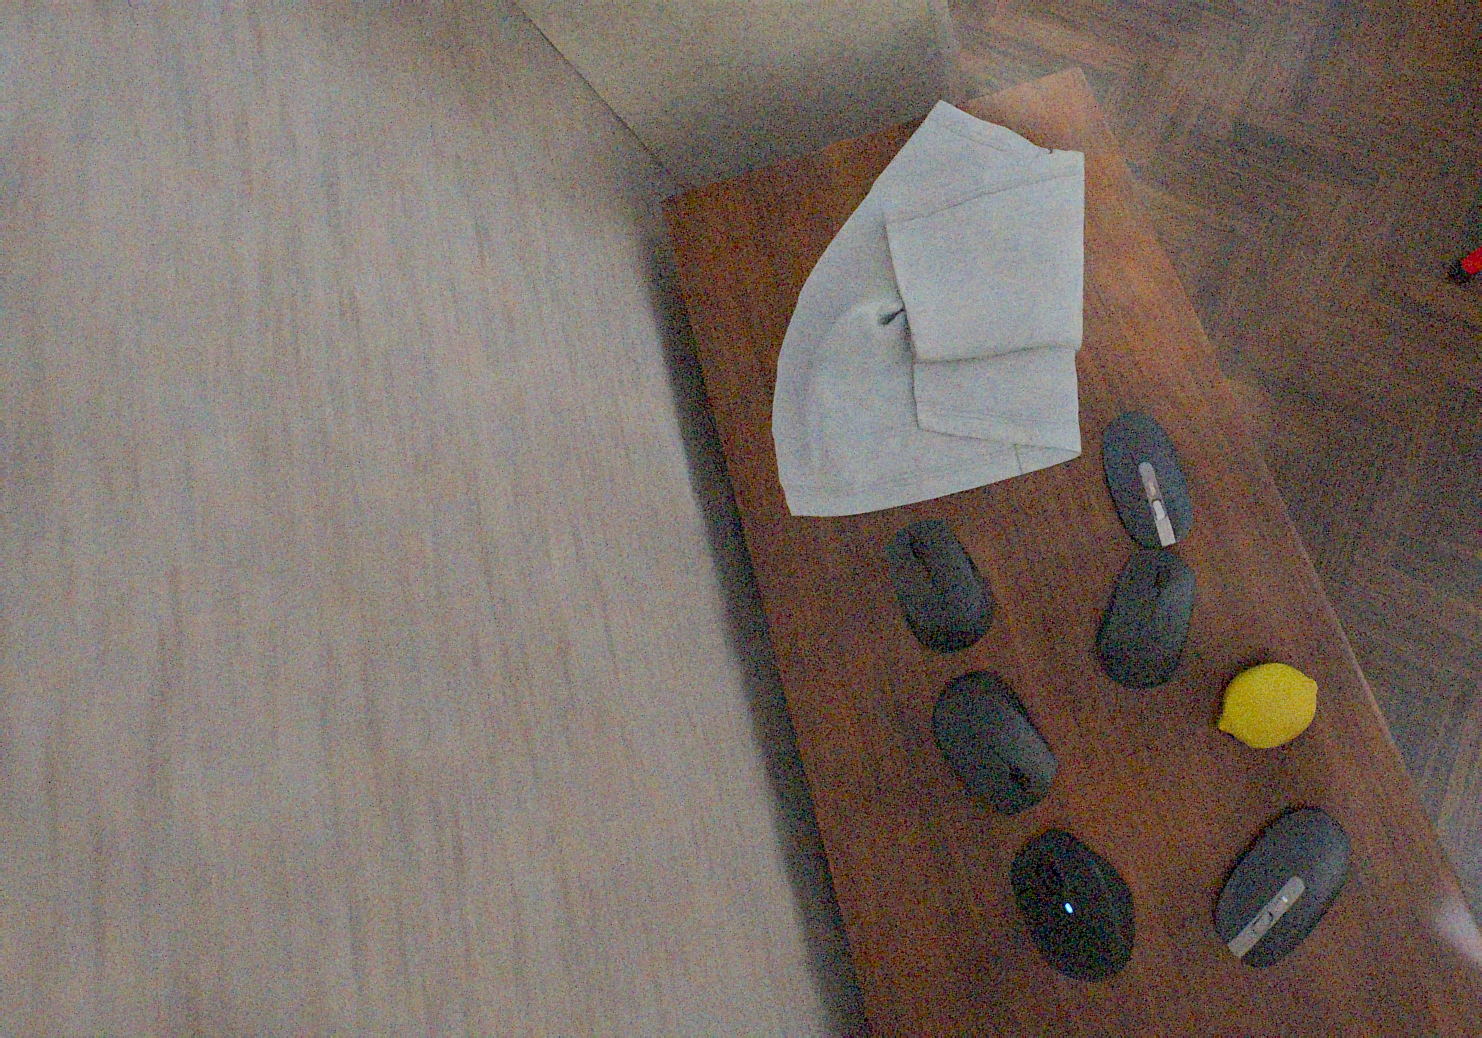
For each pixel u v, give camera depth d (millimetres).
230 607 265
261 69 363
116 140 284
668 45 757
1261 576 630
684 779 497
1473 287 1240
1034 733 571
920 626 588
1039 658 612
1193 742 594
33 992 189
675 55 771
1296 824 561
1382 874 568
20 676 207
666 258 808
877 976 550
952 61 921
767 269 710
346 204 386
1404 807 581
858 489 645
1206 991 547
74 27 283
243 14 364
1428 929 558
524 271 527
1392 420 1176
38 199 252
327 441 326
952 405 665
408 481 361
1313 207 1282
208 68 334
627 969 387
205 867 232
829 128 950
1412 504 1139
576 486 496
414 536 353
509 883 336
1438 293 1237
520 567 416
